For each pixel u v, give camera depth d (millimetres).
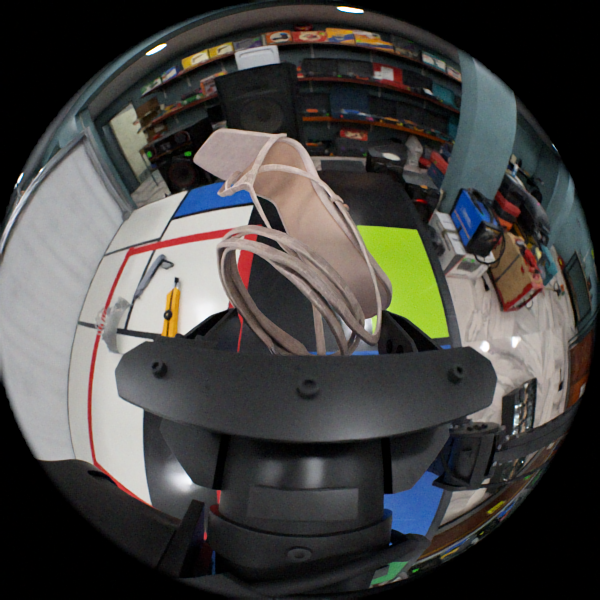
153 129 1800
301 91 1591
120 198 632
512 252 871
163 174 1093
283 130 882
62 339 378
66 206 324
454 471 119
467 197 909
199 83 1266
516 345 948
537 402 577
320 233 147
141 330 428
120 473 234
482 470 81
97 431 289
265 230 88
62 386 320
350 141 2045
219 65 997
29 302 185
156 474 257
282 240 86
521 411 574
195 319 426
